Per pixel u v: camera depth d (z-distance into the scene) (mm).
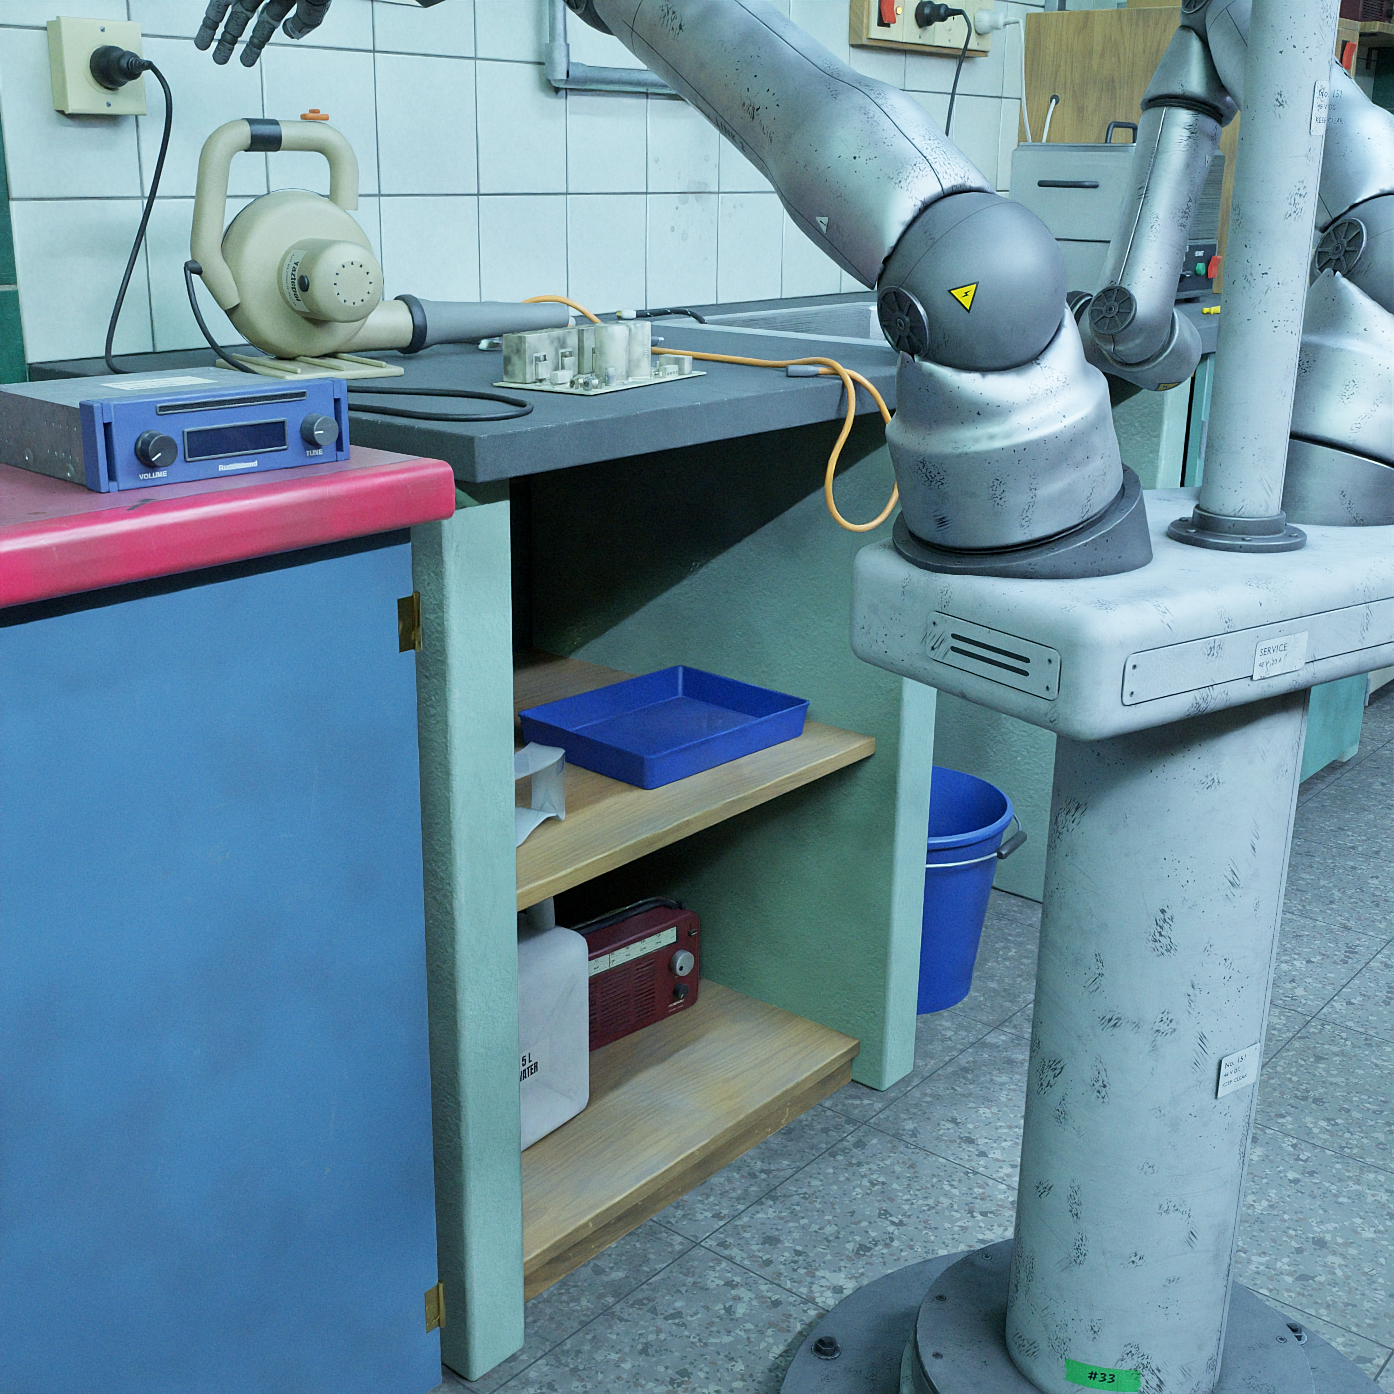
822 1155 1883
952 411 999
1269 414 1091
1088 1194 1247
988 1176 1848
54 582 962
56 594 968
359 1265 1319
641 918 2027
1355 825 2853
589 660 2163
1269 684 1042
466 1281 1490
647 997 2020
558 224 2105
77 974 1066
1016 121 2888
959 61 2517
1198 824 1141
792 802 1998
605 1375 1536
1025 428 991
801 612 1926
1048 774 2473
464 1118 1440
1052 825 1231
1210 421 1118
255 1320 1246
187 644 1079
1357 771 3109
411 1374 1394
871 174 994
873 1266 1694
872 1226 1758
